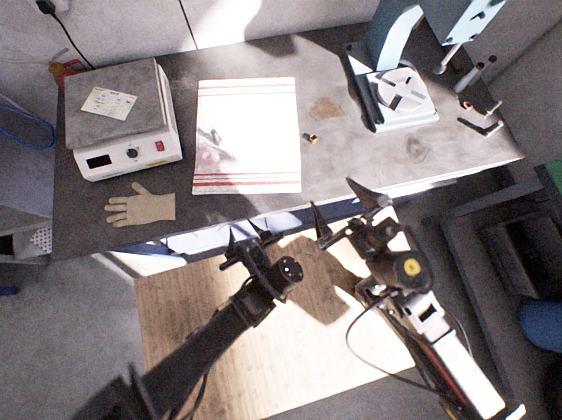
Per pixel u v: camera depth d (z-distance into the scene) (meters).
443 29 0.541
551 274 1.251
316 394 0.593
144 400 0.250
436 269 1.486
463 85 0.825
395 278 0.351
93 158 0.694
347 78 0.870
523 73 1.362
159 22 0.786
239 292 0.443
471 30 0.529
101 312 1.403
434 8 0.551
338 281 0.667
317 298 0.655
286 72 0.875
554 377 1.120
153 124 0.679
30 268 1.467
